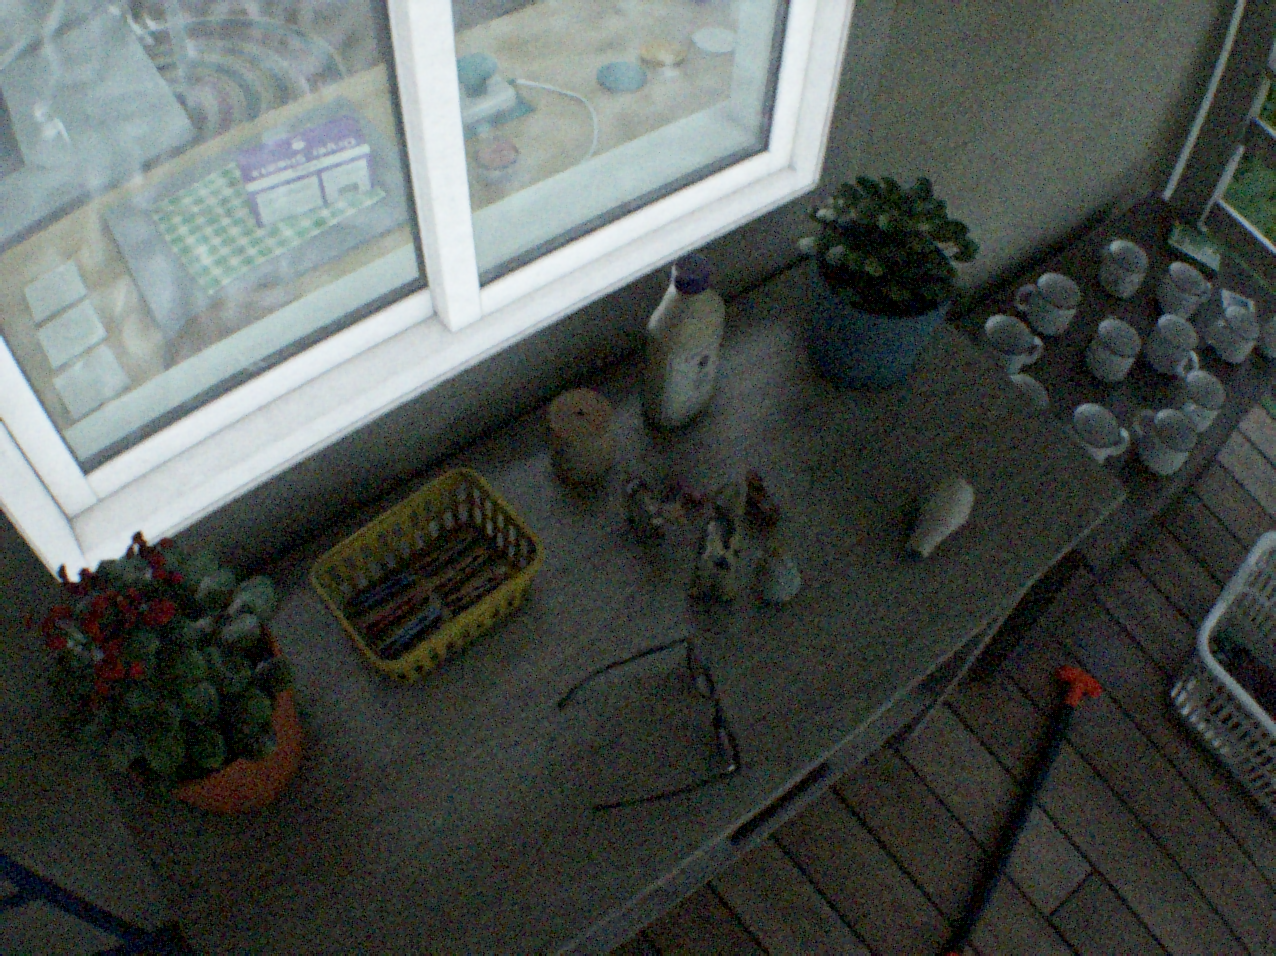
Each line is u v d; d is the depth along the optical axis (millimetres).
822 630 1087
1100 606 2073
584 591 1105
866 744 1655
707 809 978
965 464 1211
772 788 991
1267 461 2307
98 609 701
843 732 1024
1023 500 1185
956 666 1603
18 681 972
